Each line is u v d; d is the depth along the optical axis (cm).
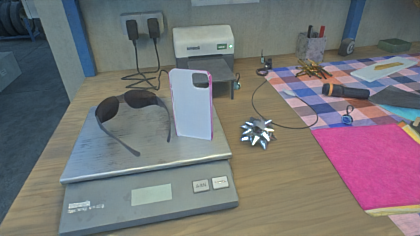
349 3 99.7
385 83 79.1
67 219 37.3
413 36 114.3
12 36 431.2
